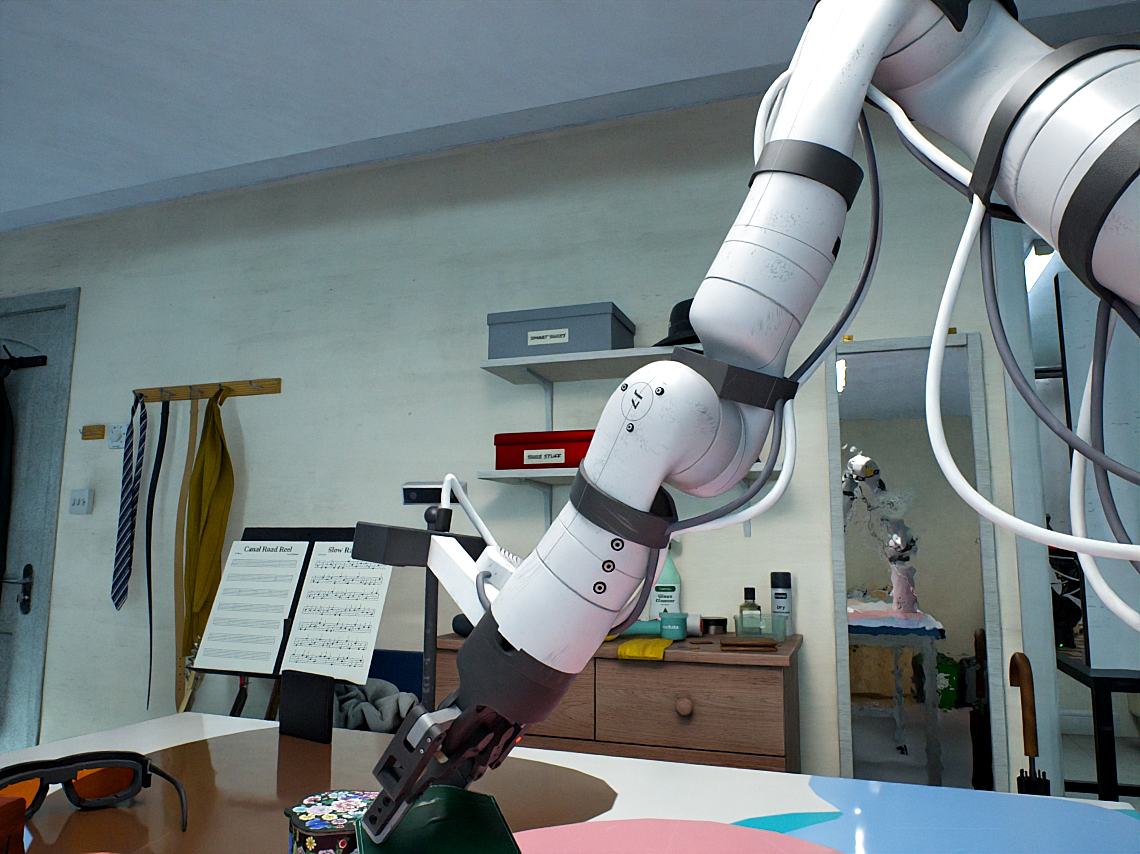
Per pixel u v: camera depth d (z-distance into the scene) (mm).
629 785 914
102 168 2022
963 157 2001
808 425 2037
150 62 1574
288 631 1687
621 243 2279
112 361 2881
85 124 1808
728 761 1576
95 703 2687
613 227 2294
